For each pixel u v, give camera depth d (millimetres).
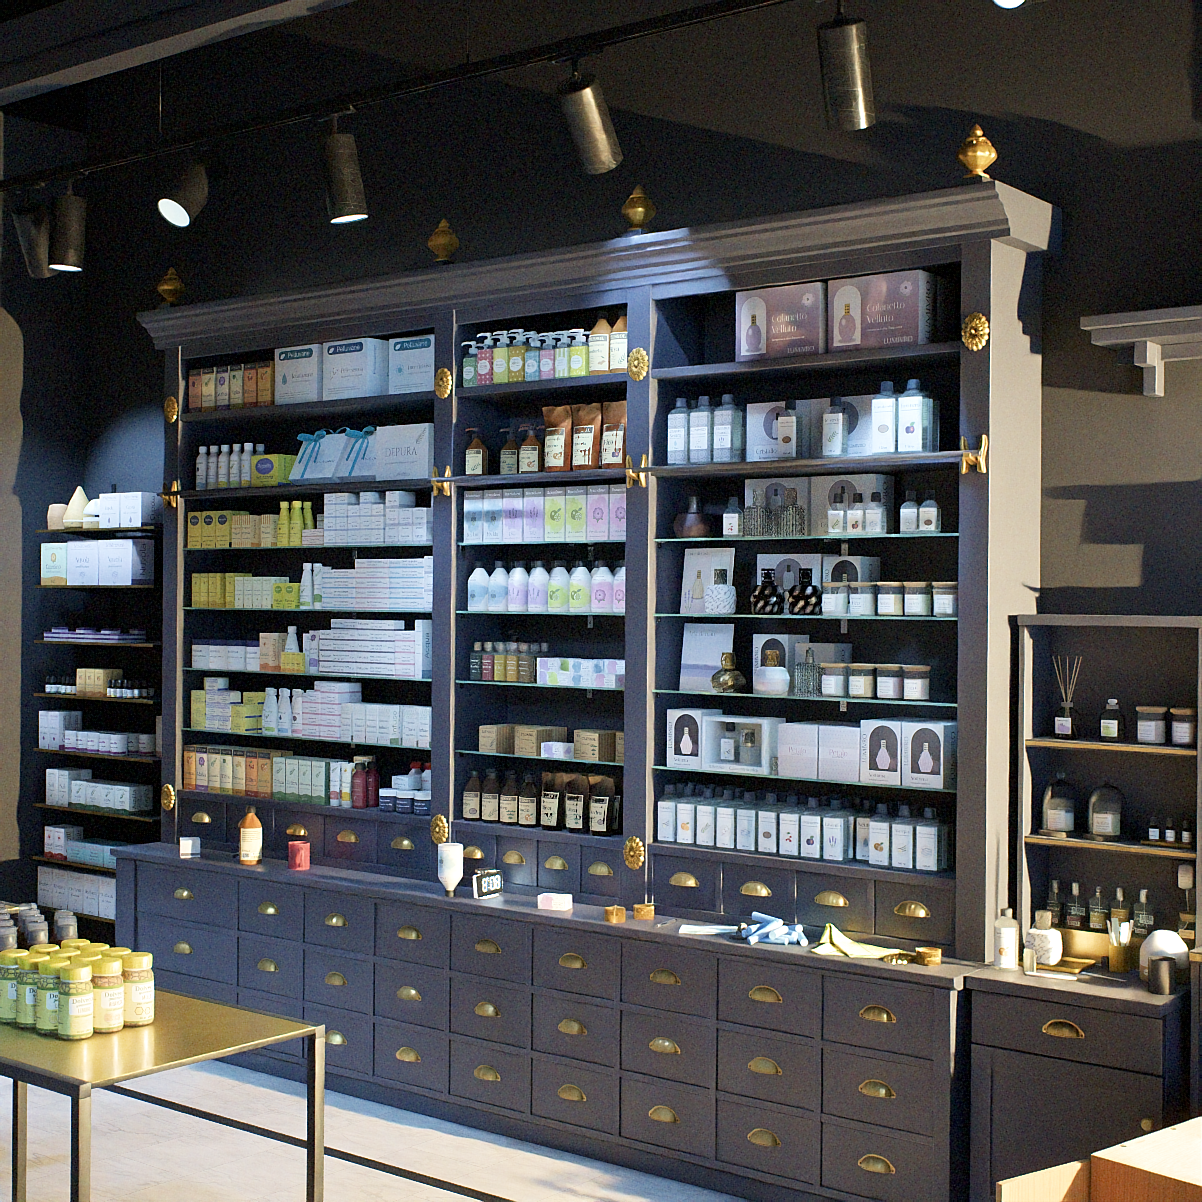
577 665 5986
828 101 4680
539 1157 5665
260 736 7404
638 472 5727
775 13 5868
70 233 6674
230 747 7189
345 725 6698
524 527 6141
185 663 7297
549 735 6187
